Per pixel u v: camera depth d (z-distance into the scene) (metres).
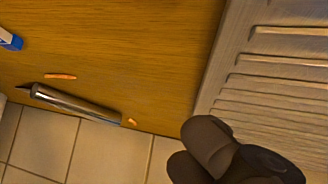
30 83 0.435
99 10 0.169
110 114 0.432
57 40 0.234
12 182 0.653
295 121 0.231
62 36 0.223
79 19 0.187
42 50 0.269
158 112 0.374
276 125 0.243
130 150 0.561
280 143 0.303
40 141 0.655
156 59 0.213
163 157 0.531
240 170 0.058
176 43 0.180
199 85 0.238
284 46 0.136
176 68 0.218
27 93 0.532
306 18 0.113
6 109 0.727
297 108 0.204
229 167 0.061
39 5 0.185
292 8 0.110
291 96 0.187
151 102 0.336
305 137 0.251
